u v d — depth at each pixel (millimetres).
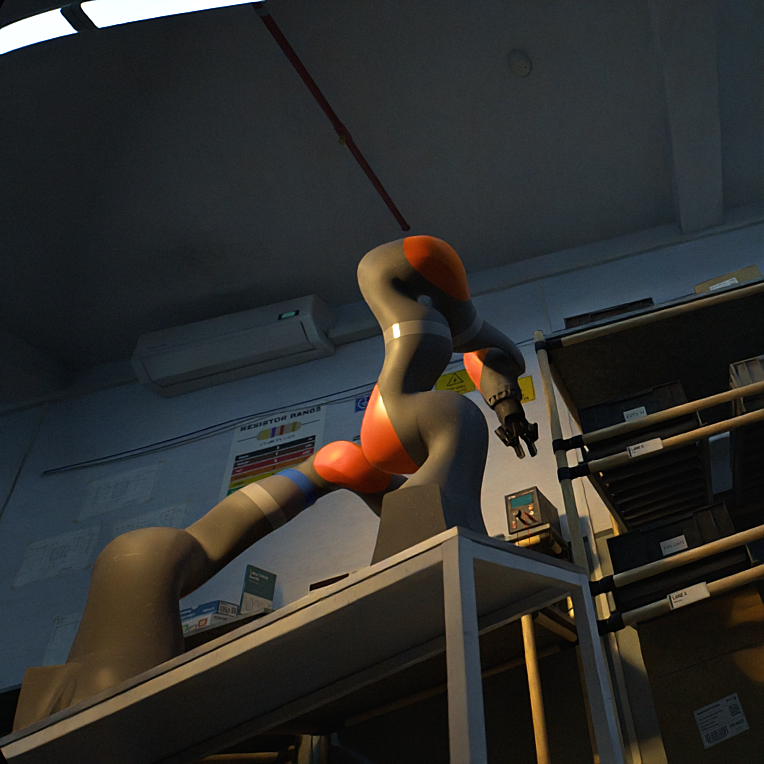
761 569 1181
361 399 2615
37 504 2362
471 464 1059
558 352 1651
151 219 2359
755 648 1189
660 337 1750
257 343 2634
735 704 1123
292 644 884
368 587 771
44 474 2442
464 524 964
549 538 1892
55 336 2632
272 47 2029
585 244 3200
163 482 2399
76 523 2300
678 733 1093
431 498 912
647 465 1604
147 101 2040
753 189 3274
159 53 1945
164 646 1101
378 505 1538
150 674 819
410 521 883
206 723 1054
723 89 2713
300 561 2164
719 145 2782
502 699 1851
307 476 1472
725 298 1662
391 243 1220
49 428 2595
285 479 1405
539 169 2739
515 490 2305
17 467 2462
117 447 2516
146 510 2324
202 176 2290
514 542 1900
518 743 1775
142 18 1697
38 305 2493
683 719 1108
